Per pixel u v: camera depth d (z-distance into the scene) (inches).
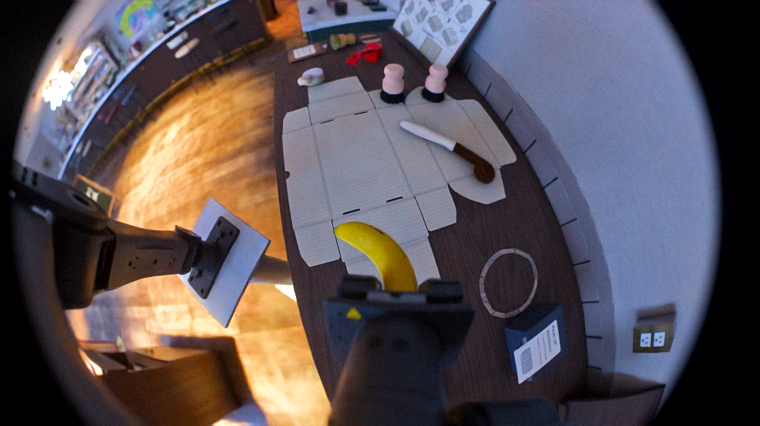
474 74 20.77
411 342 3.87
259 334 41.23
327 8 32.00
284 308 43.83
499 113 19.61
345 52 24.90
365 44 25.75
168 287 44.64
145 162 66.15
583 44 5.82
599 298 9.28
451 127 18.70
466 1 13.75
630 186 6.16
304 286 14.07
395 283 8.56
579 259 12.42
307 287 14.04
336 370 11.74
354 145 18.13
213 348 38.79
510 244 14.46
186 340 38.73
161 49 55.99
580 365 8.85
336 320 5.14
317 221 15.71
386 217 15.62
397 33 25.32
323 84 21.79
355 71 22.73
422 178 16.70
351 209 15.95
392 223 15.44
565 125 11.41
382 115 19.40
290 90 21.97
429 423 2.07
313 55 24.90
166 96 86.06
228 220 16.11
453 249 14.63
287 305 44.10
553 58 9.43
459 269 14.07
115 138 72.67
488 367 11.00
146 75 62.39
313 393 35.71
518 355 8.80
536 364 8.25
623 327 5.57
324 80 22.28
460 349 4.73
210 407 23.25
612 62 4.18
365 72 22.57
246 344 40.04
